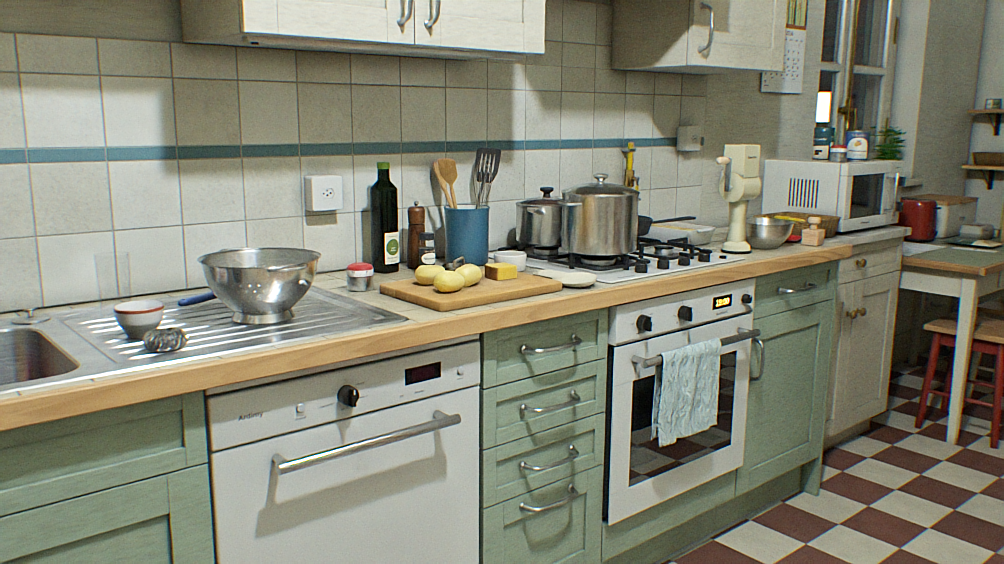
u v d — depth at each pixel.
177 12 1.840
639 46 2.643
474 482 1.855
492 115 2.451
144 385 1.306
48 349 1.516
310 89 2.065
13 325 1.598
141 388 1.304
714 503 2.504
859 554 2.542
